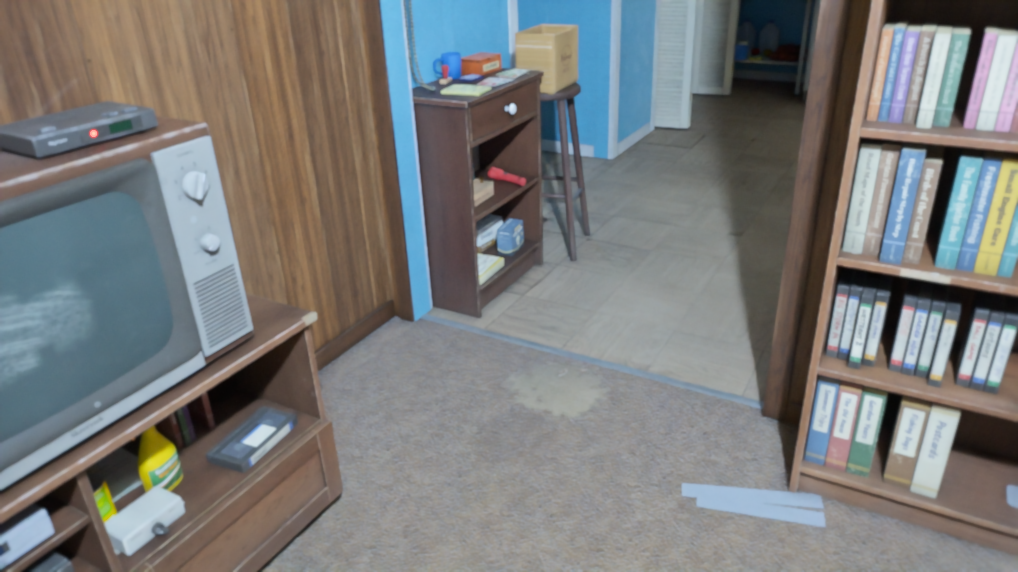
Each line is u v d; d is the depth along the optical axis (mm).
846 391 1724
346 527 1820
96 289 1196
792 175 4017
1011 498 1710
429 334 2640
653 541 1745
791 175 4017
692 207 3648
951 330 1555
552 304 2807
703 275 2979
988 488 1743
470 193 2513
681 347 2503
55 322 1146
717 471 1952
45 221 1110
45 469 1198
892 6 1572
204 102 1881
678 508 1838
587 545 1742
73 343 1179
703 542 1737
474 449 2067
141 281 1267
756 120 5045
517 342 2565
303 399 1764
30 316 1111
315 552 1752
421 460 2033
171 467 1547
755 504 1839
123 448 1691
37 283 1112
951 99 1420
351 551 1751
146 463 1501
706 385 2301
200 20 1826
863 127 1456
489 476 1966
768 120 5034
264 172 2097
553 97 2888
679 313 2711
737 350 2474
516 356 2489
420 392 2322
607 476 1950
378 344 2591
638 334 2589
